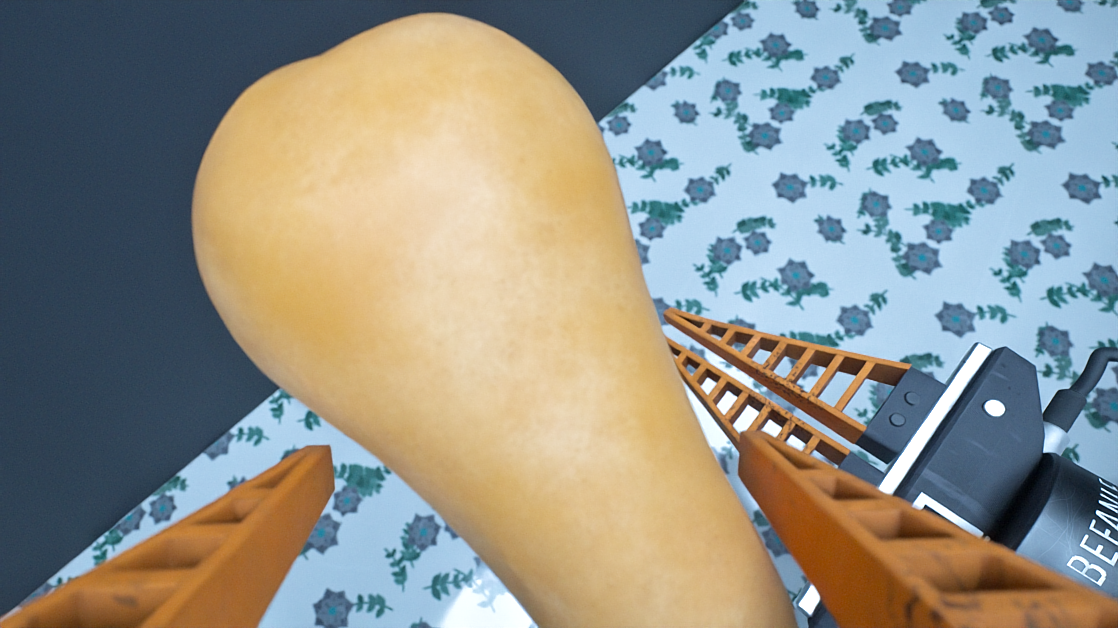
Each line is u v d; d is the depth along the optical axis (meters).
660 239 0.439
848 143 0.454
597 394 0.071
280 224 0.067
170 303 0.291
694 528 0.072
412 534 0.386
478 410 0.068
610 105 0.467
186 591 0.056
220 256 0.072
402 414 0.071
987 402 0.186
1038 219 0.424
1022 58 0.466
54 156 0.204
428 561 0.380
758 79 0.477
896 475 0.192
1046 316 0.402
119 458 0.351
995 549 0.061
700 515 0.074
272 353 0.075
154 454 0.373
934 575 0.061
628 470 0.071
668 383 0.079
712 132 0.465
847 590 0.065
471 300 0.067
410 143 0.066
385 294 0.066
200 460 0.411
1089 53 0.463
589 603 0.070
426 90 0.068
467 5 0.287
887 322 0.408
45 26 0.177
